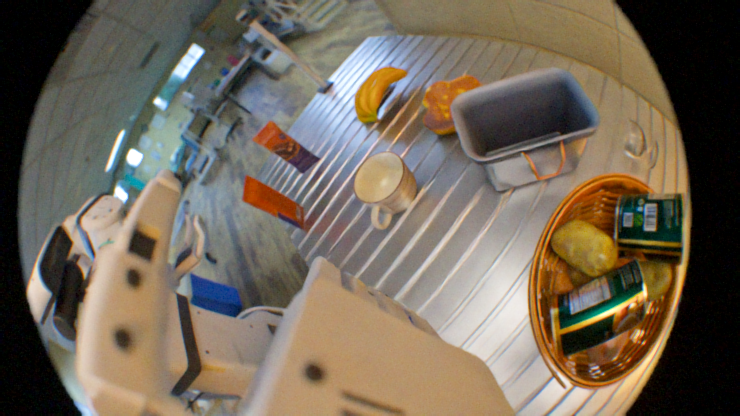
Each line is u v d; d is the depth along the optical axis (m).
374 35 2.526
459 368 0.066
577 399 0.167
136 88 3.372
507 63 0.447
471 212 0.403
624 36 0.160
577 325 0.161
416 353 0.063
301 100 2.889
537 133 0.349
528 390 0.233
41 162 0.633
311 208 0.668
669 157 0.129
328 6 3.937
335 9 3.824
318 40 3.690
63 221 1.700
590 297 0.162
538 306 0.206
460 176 0.445
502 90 0.299
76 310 0.136
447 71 0.554
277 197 0.587
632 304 0.109
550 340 0.241
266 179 0.900
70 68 0.529
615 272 0.150
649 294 0.118
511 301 0.310
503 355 0.284
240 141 3.791
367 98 0.576
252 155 3.159
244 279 2.178
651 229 0.107
